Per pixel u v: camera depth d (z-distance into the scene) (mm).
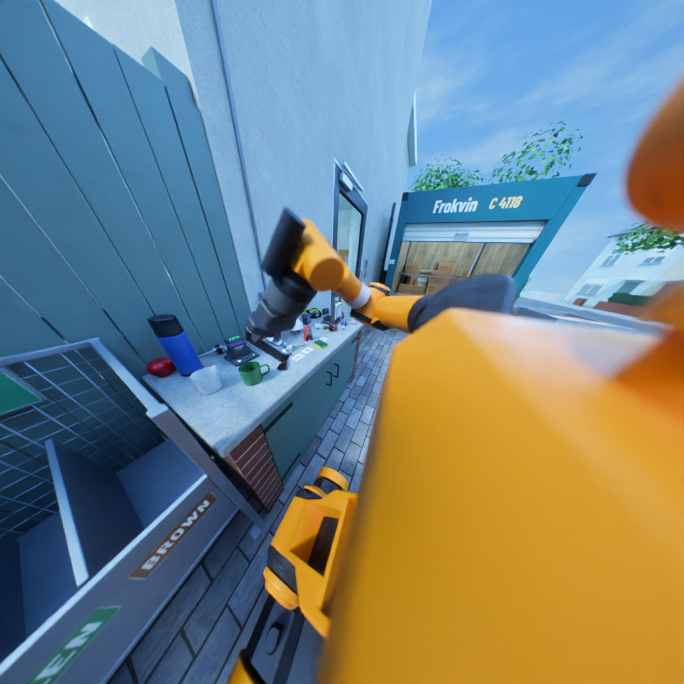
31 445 437
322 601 223
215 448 391
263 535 726
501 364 54
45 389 418
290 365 729
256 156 732
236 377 626
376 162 1891
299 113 860
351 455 1070
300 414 805
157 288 572
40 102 338
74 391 473
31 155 343
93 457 544
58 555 425
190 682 463
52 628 227
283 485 859
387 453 54
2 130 315
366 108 1404
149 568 328
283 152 841
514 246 2590
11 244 351
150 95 453
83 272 434
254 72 640
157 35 502
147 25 503
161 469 613
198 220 621
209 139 579
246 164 705
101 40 373
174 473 606
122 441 596
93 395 507
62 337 442
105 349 423
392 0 1308
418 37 1976
